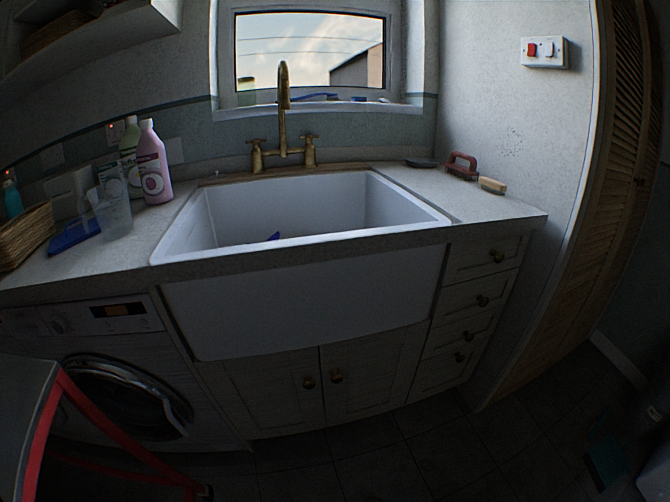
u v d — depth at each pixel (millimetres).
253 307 473
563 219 540
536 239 641
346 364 659
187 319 445
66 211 575
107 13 323
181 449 740
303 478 752
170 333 472
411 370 772
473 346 828
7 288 251
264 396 656
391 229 490
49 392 200
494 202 621
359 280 510
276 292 471
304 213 904
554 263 586
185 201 647
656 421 435
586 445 642
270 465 789
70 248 408
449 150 968
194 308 438
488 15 558
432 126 1017
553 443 727
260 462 795
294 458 825
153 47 584
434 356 775
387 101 974
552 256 590
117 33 403
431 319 677
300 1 787
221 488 668
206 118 778
